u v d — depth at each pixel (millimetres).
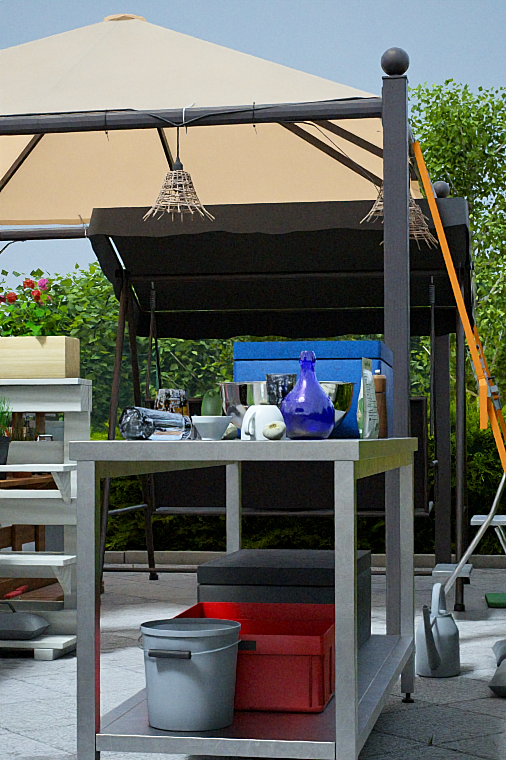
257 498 7340
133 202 8704
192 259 7583
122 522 9608
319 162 8213
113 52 6747
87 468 3009
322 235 7300
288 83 5986
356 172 8206
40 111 5928
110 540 9544
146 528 8013
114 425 7281
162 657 3001
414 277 7594
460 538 6795
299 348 3909
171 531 9500
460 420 7003
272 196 8502
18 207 8865
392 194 5512
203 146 8200
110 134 8188
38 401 5528
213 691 3020
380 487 7226
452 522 9253
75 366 5600
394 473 5473
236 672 3236
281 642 3216
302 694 3210
